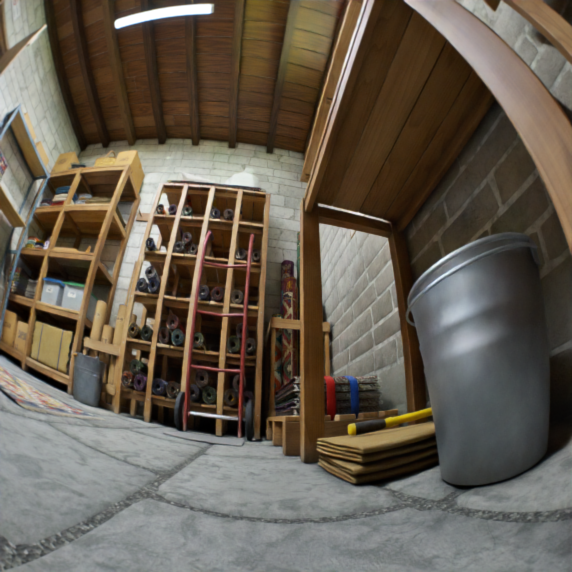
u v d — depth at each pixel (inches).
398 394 38.72
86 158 97.14
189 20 63.43
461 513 7.06
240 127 114.32
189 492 11.70
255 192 82.01
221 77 90.95
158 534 6.02
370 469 15.28
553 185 3.34
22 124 36.63
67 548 2.39
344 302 67.52
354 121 26.22
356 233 62.22
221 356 61.84
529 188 15.80
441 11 6.44
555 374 12.08
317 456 25.90
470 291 10.92
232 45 75.98
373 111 24.85
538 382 7.84
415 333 34.56
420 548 5.54
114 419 37.09
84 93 74.04
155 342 58.31
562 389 10.93
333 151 30.02
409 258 39.06
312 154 77.07
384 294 46.78
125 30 59.15
